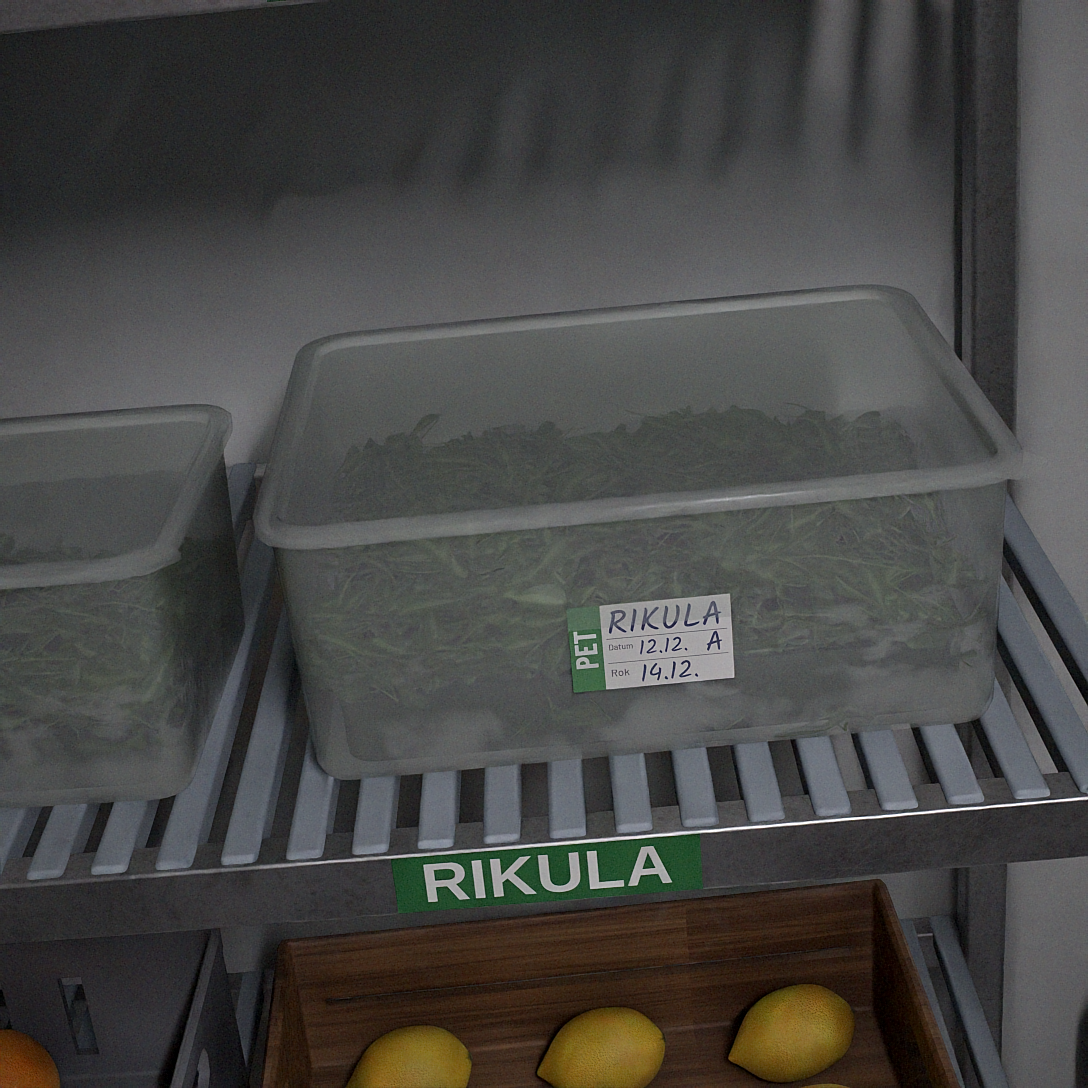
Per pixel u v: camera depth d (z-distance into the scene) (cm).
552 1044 119.2
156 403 120.7
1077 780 78.4
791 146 114.3
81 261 116.7
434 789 82.2
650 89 112.7
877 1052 121.3
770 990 124.3
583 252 116.9
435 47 111.5
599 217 116.0
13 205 115.1
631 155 114.4
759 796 79.4
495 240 116.5
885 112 113.5
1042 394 121.3
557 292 118.0
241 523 112.6
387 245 116.6
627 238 116.6
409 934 121.1
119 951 121.7
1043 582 94.9
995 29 106.5
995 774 81.3
